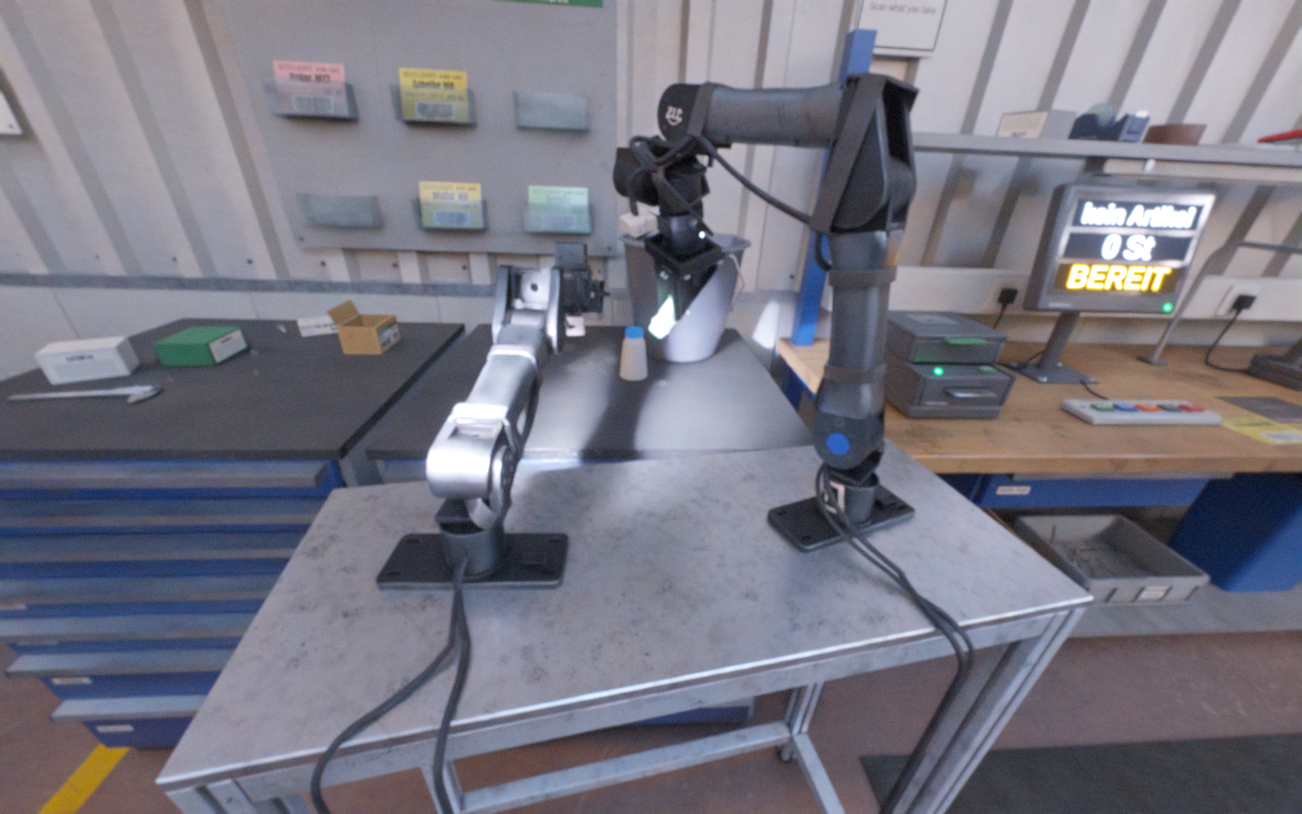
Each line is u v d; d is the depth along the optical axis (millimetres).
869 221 443
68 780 1121
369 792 1124
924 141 986
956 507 634
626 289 1357
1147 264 1066
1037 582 520
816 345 1379
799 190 1295
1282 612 1464
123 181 1183
